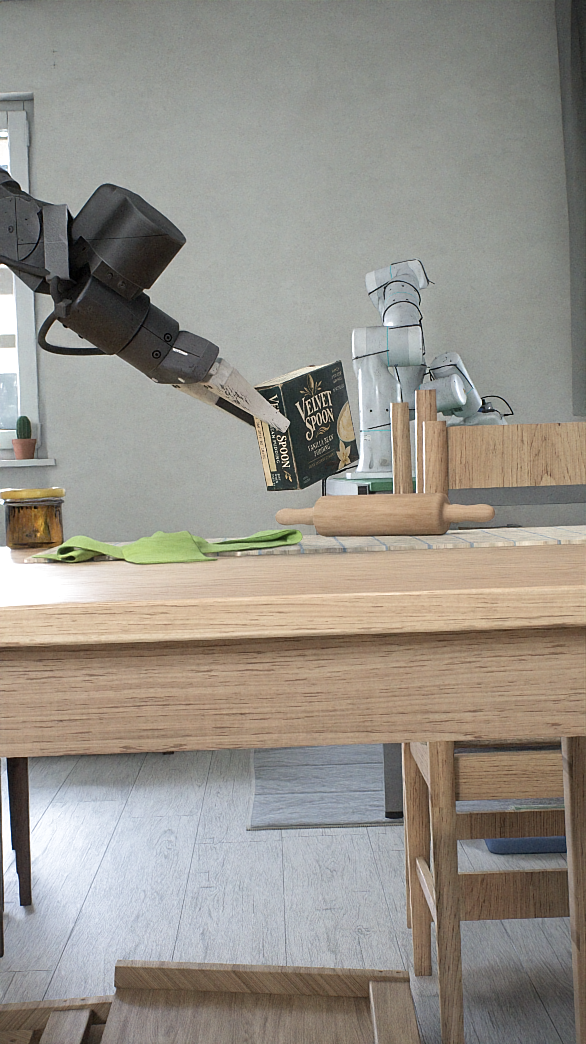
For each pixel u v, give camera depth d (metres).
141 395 5.943
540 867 3.274
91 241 1.227
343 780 4.222
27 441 5.931
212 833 3.679
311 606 0.967
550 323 5.960
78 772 4.486
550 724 1.024
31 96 5.969
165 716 1.019
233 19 5.902
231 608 0.967
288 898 3.104
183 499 5.959
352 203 5.932
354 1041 2.182
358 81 5.918
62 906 3.103
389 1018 2.202
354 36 5.912
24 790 3.108
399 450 2.662
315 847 3.510
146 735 1.020
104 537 5.959
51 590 1.077
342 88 5.917
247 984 2.367
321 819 3.767
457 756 2.203
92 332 1.239
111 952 2.795
